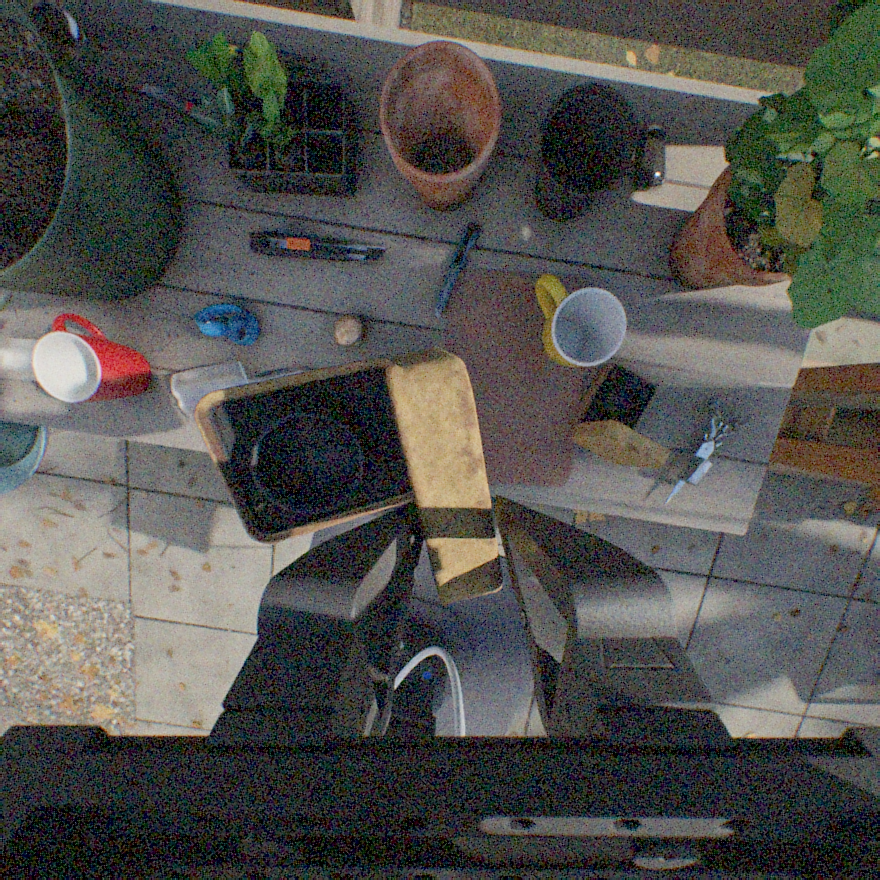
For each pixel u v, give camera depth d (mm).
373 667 95
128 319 527
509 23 1160
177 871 62
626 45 1166
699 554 1493
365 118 474
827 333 1323
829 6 344
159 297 521
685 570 1508
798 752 54
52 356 471
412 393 101
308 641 68
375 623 103
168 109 475
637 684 60
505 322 516
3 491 789
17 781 51
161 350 534
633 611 67
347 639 68
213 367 508
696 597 1530
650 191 485
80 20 459
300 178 452
